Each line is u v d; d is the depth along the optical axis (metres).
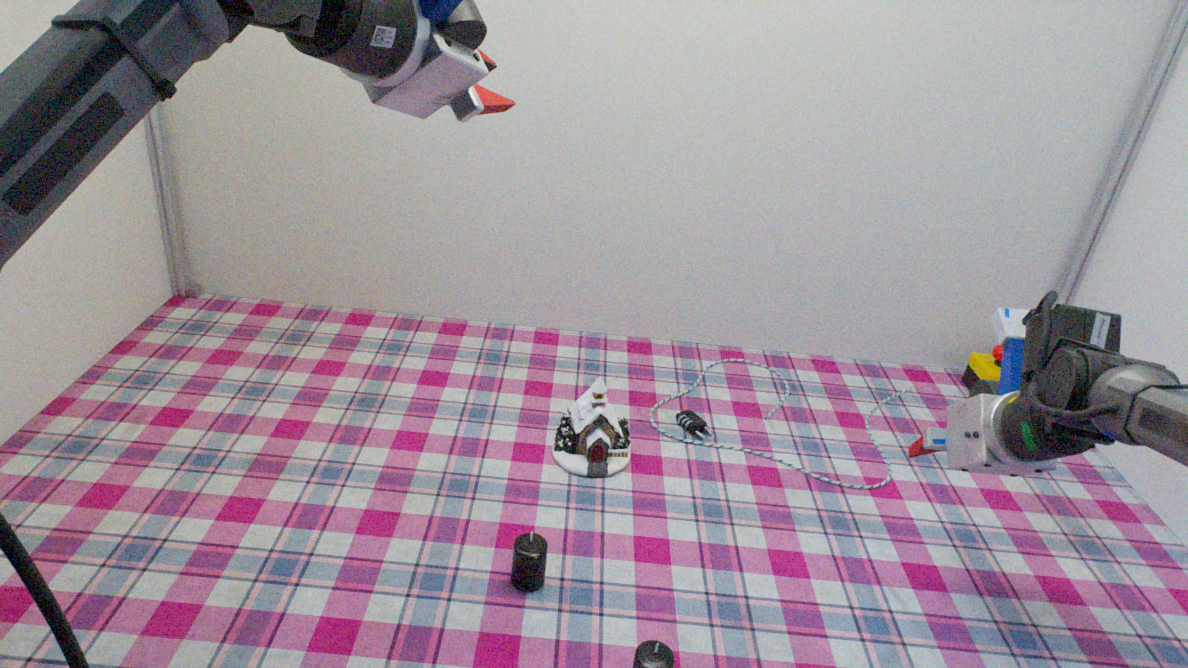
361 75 0.500
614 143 1.148
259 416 1.013
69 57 0.309
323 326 1.233
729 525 0.912
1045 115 1.105
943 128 1.119
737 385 1.191
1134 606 0.857
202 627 0.723
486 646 0.733
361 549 0.826
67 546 0.793
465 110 0.573
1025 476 1.052
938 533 0.934
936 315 1.257
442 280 1.263
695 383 1.176
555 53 1.092
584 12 1.066
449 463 0.965
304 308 1.280
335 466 0.940
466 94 0.572
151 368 1.087
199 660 0.693
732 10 1.057
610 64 1.096
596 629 0.762
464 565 0.820
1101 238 1.164
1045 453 0.650
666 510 0.925
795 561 0.870
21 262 0.920
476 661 0.718
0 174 0.302
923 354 1.291
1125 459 1.069
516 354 1.212
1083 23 1.047
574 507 0.915
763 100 1.111
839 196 1.171
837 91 1.101
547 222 1.210
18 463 0.894
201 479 0.898
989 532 0.944
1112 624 0.831
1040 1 1.036
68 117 0.318
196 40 0.360
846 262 1.220
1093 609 0.847
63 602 0.733
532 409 1.084
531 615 0.770
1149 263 1.061
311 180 1.193
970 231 1.189
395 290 1.275
